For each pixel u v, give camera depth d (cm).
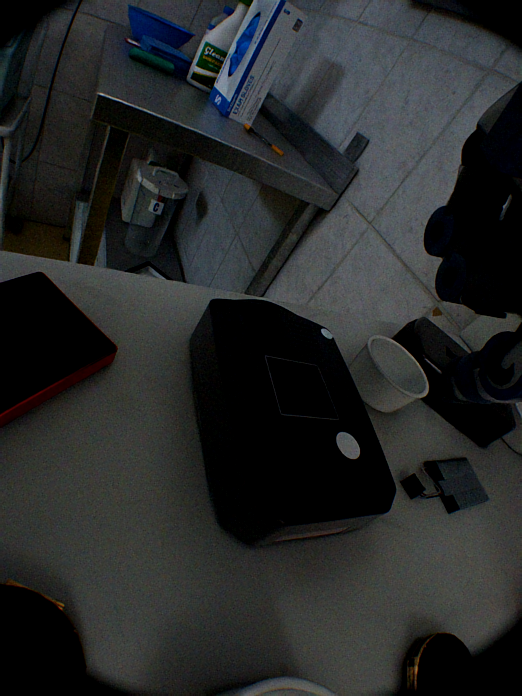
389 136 57.8
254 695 7.1
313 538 14.4
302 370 16.7
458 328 45.7
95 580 9.7
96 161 137.8
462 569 17.1
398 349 25.0
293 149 76.0
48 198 142.1
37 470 11.0
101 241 121.0
